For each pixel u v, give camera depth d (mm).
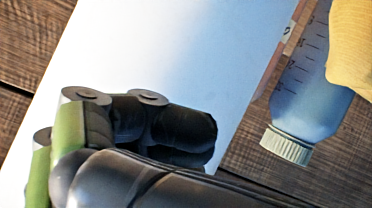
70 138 141
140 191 123
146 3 326
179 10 324
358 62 496
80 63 339
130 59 328
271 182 967
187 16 324
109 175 125
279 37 366
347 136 1001
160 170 127
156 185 123
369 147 1026
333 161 1004
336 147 999
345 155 1011
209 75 334
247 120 919
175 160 196
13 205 347
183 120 178
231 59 338
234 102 352
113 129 169
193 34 326
